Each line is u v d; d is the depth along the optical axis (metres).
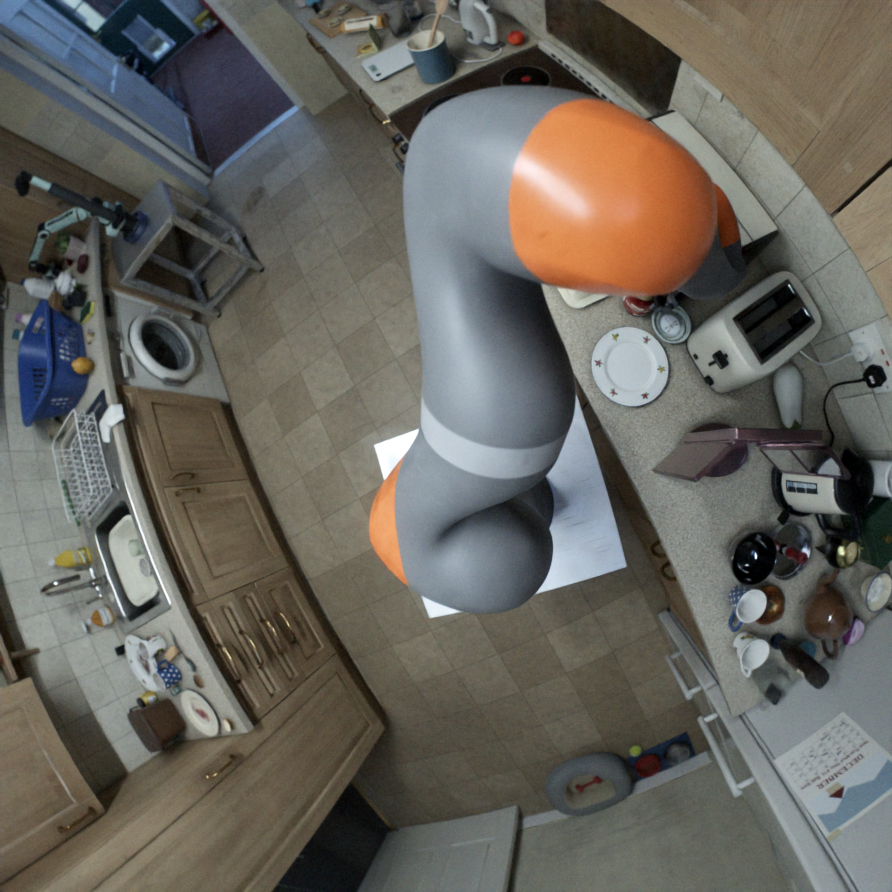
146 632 1.200
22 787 0.425
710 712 1.013
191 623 1.158
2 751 0.438
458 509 0.375
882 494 0.548
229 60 2.390
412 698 1.902
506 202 0.187
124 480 1.205
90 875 0.340
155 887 0.448
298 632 1.682
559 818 1.621
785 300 0.620
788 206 0.563
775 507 0.755
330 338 2.008
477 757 1.820
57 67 0.830
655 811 1.346
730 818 1.037
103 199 1.511
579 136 0.151
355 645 1.972
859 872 0.188
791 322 0.638
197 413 1.784
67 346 1.301
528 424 0.297
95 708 0.972
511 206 0.186
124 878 0.405
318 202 2.050
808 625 0.667
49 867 0.299
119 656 1.217
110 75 1.266
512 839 1.489
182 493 1.468
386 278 1.942
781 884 0.578
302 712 1.405
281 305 2.085
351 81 1.396
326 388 2.008
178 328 1.869
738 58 0.230
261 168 2.173
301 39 1.478
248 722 1.114
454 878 1.321
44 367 1.291
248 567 1.624
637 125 0.146
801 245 0.594
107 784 0.806
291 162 2.114
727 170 0.608
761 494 0.764
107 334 1.387
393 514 0.432
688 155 0.151
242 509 1.785
